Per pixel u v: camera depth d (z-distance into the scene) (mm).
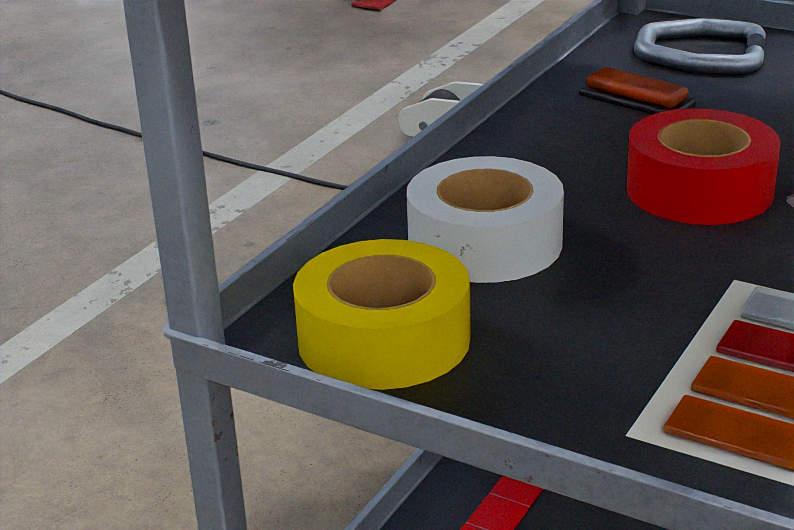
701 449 837
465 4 3247
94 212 2348
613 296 1001
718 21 1460
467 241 1010
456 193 1088
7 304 2084
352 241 1090
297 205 2344
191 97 849
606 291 1008
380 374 901
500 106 1323
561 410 879
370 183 1131
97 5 3338
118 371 1910
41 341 1986
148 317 2035
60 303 2081
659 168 1088
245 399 1839
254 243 2228
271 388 901
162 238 890
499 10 3199
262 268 1014
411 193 1053
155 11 803
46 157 2557
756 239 1070
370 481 1675
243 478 1689
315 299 918
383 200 1154
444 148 1238
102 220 2320
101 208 2361
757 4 1488
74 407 1837
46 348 1969
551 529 1285
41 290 2118
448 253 967
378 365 897
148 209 2351
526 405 885
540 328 966
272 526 1608
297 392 889
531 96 1341
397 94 2767
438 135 1222
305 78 2863
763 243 1064
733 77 1366
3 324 2032
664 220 1103
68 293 2107
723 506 747
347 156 2513
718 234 1079
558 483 807
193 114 855
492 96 1305
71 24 3220
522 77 1358
